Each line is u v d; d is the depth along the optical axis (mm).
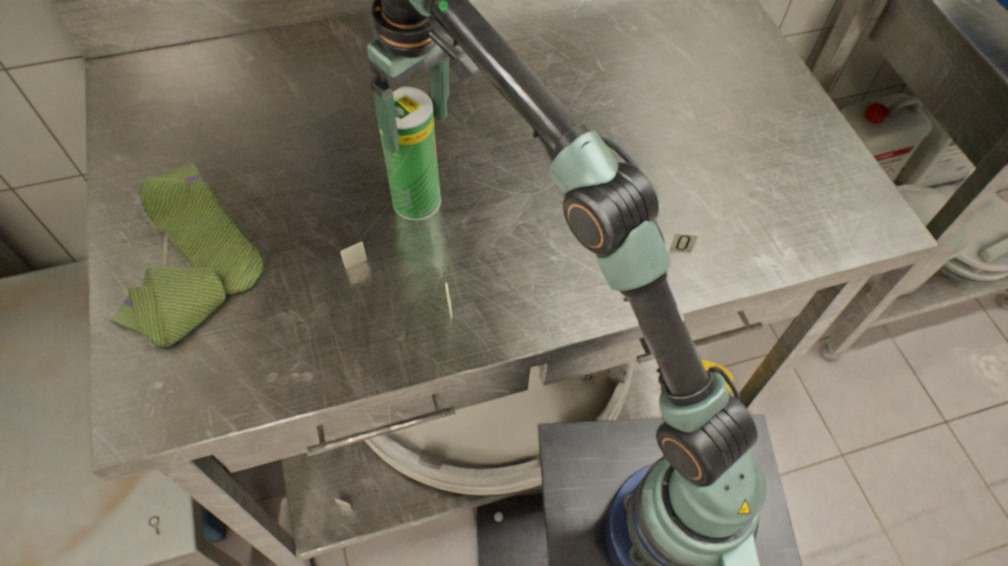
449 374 875
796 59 1186
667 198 1027
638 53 1181
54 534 1146
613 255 616
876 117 1701
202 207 981
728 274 963
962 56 1245
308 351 884
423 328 906
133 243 957
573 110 1109
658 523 809
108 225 971
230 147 1048
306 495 1489
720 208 1020
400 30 710
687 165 1060
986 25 1246
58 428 1236
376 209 999
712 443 682
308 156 1044
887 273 1602
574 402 1532
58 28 1100
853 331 1769
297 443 1021
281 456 1042
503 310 923
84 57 1125
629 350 1107
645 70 1160
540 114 610
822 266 975
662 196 1028
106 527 1155
